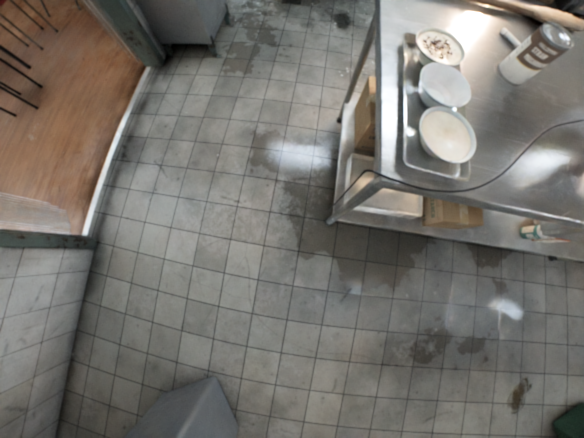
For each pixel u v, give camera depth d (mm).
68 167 1287
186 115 1344
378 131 421
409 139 397
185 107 1358
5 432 721
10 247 727
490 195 374
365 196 575
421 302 1096
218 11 1292
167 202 1225
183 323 1088
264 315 1098
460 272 1124
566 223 382
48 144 1331
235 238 1180
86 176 1270
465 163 374
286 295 1119
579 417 881
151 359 1046
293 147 1283
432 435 944
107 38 1538
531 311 1064
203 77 1409
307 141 1290
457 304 1088
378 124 425
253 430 970
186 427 667
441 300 1095
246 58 1439
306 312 1099
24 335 798
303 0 1581
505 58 422
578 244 948
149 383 1018
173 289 1125
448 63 388
